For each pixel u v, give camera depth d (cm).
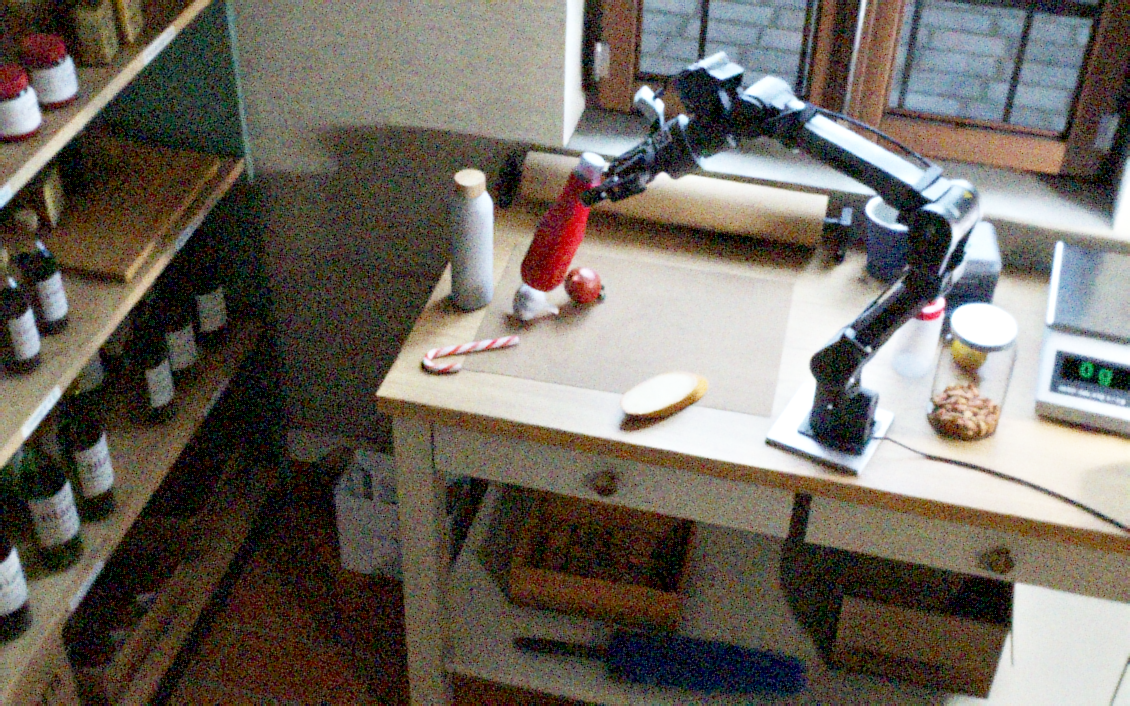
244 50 258.5
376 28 249.3
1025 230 241.3
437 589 242.5
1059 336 216.6
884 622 244.4
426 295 281.8
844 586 245.7
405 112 258.0
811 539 215.3
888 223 242.1
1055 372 214.0
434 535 234.6
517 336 225.6
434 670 255.2
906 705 249.8
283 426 307.4
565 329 229.2
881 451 209.2
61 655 240.8
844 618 245.9
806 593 268.8
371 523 295.9
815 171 249.6
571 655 254.4
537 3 238.7
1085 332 215.0
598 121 260.9
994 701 250.9
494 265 242.0
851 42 237.8
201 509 285.1
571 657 256.2
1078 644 261.0
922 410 216.3
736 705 249.0
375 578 304.8
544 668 254.2
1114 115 234.5
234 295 286.9
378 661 288.4
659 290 237.7
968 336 201.9
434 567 239.0
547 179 248.0
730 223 243.5
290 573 305.3
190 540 286.1
